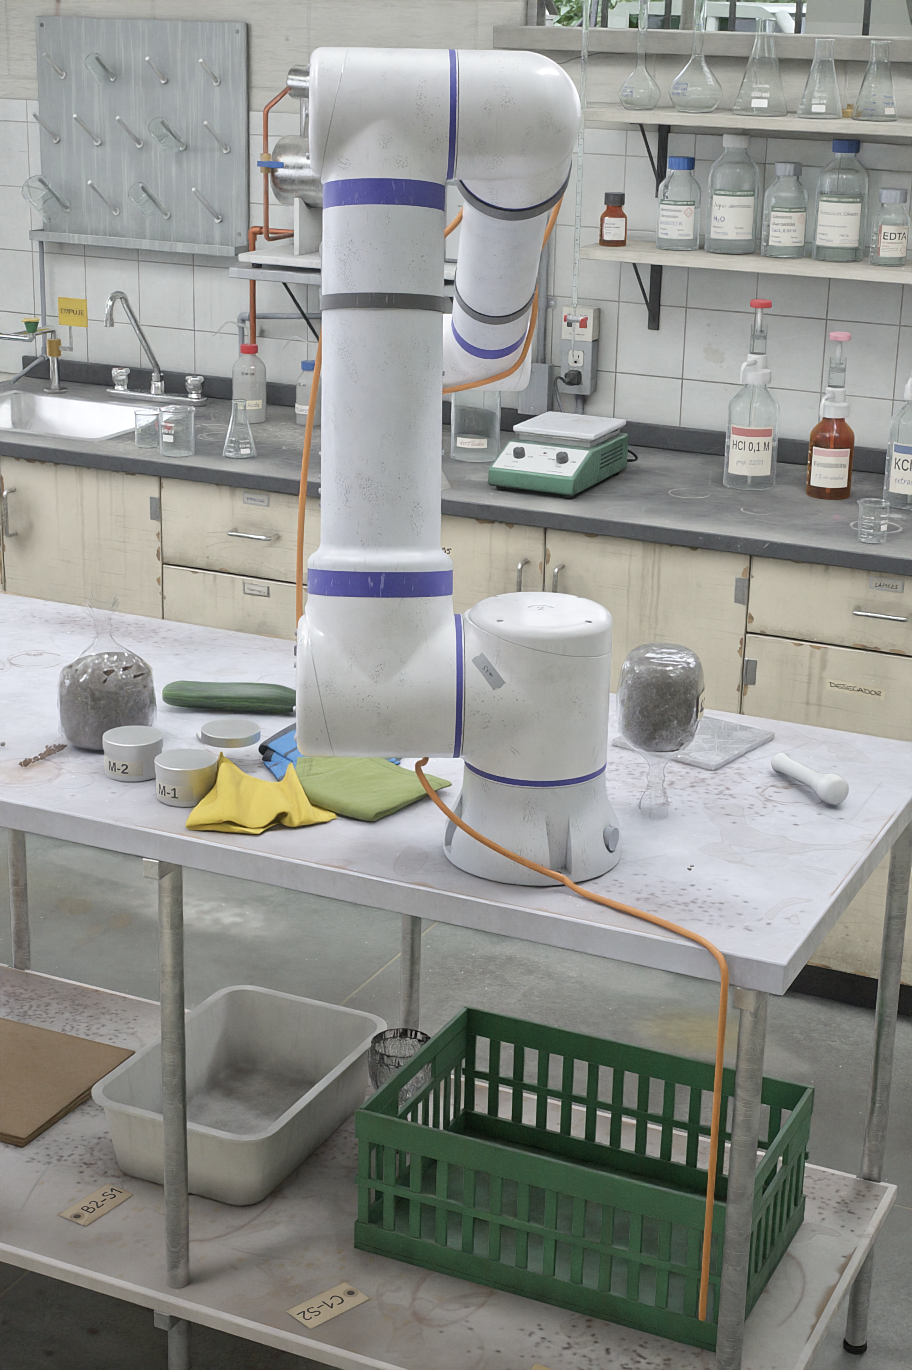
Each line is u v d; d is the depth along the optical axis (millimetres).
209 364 4971
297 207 4533
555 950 4252
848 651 3801
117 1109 2824
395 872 2333
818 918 2241
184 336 4979
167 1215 2617
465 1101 2996
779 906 2269
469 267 2529
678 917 2236
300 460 4339
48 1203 2821
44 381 5124
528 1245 2734
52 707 2835
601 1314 2598
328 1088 2936
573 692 2264
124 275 5004
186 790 2494
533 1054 3834
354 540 2253
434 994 4054
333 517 2268
